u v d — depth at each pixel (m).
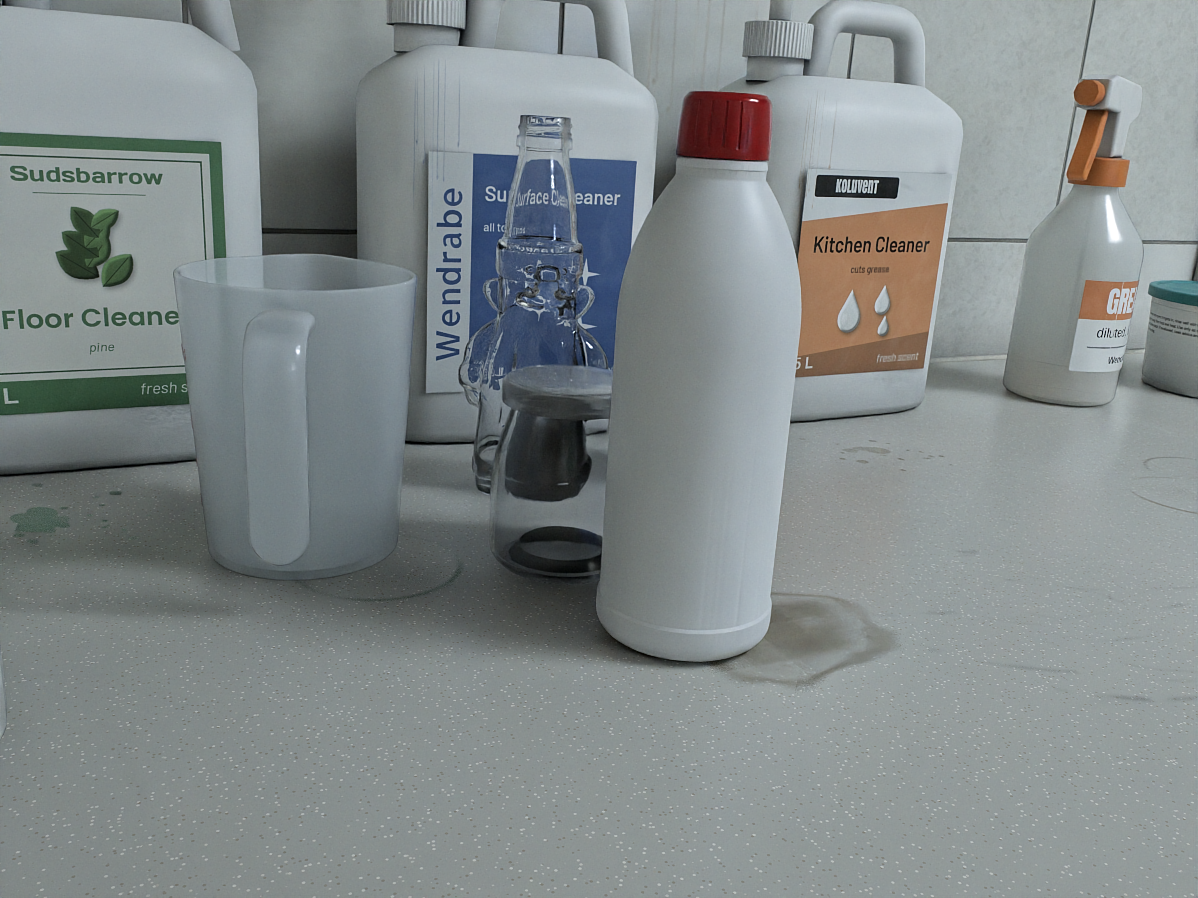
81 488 0.549
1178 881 0.304
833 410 0.759
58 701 0.358
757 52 0.711
